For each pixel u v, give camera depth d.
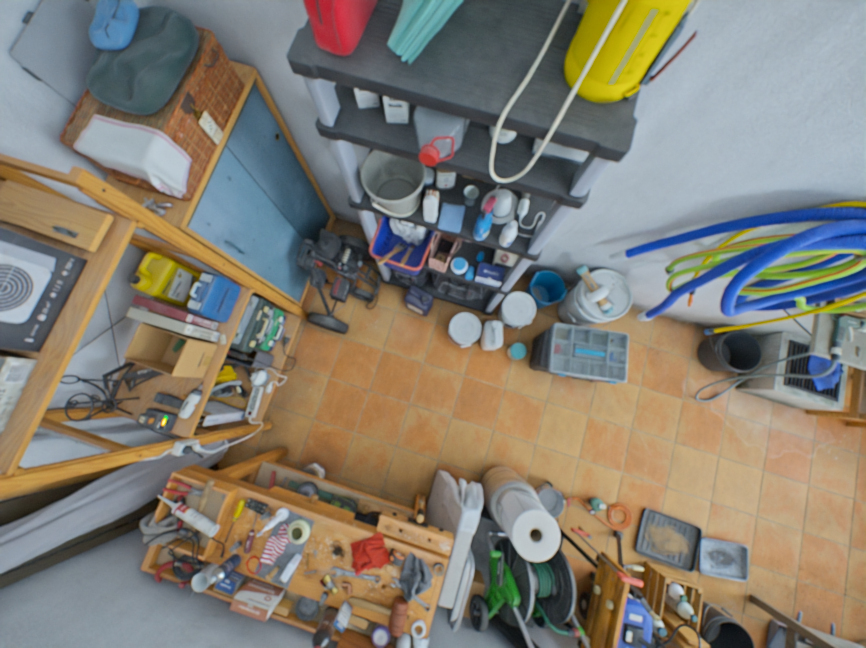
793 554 2.353
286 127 1.812
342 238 2.373
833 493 2.420
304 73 0.890
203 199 1.434
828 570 2.336
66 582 1.412
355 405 2.527
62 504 1.433
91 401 1.400
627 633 1.657
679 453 2.466
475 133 1.081
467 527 1.702
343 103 1.100
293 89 1.558
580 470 2.448
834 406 2.227
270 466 2.075
